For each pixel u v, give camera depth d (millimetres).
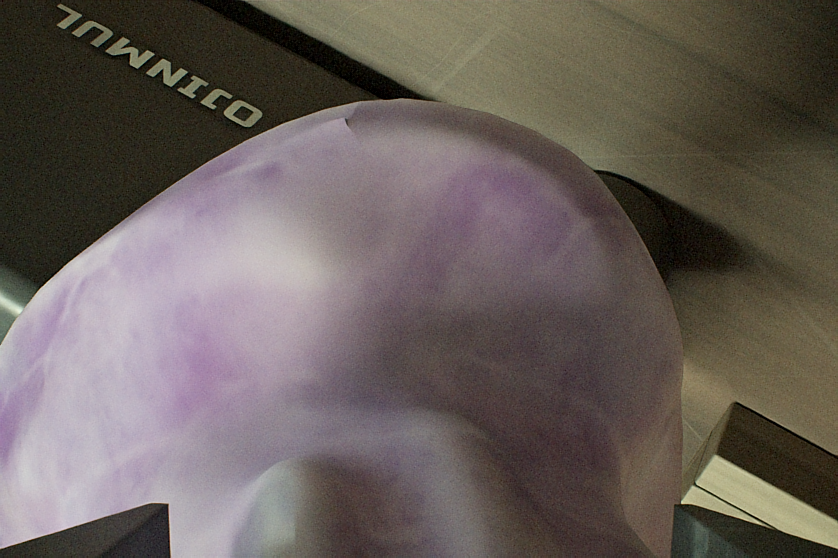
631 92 335
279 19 359
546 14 332
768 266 345
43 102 309
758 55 319
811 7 308
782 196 334
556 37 334
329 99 342
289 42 362
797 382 359
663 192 345
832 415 360
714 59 323
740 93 325
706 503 361
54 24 330
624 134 341
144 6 345
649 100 334
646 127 338
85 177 297
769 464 356
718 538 114
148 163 306
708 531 117
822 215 333
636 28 326
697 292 356
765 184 334
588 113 342
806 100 320
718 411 372
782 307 349
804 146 326
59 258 279
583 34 332
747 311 354
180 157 311
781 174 331
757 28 315
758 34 316
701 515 122
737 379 365
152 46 335
